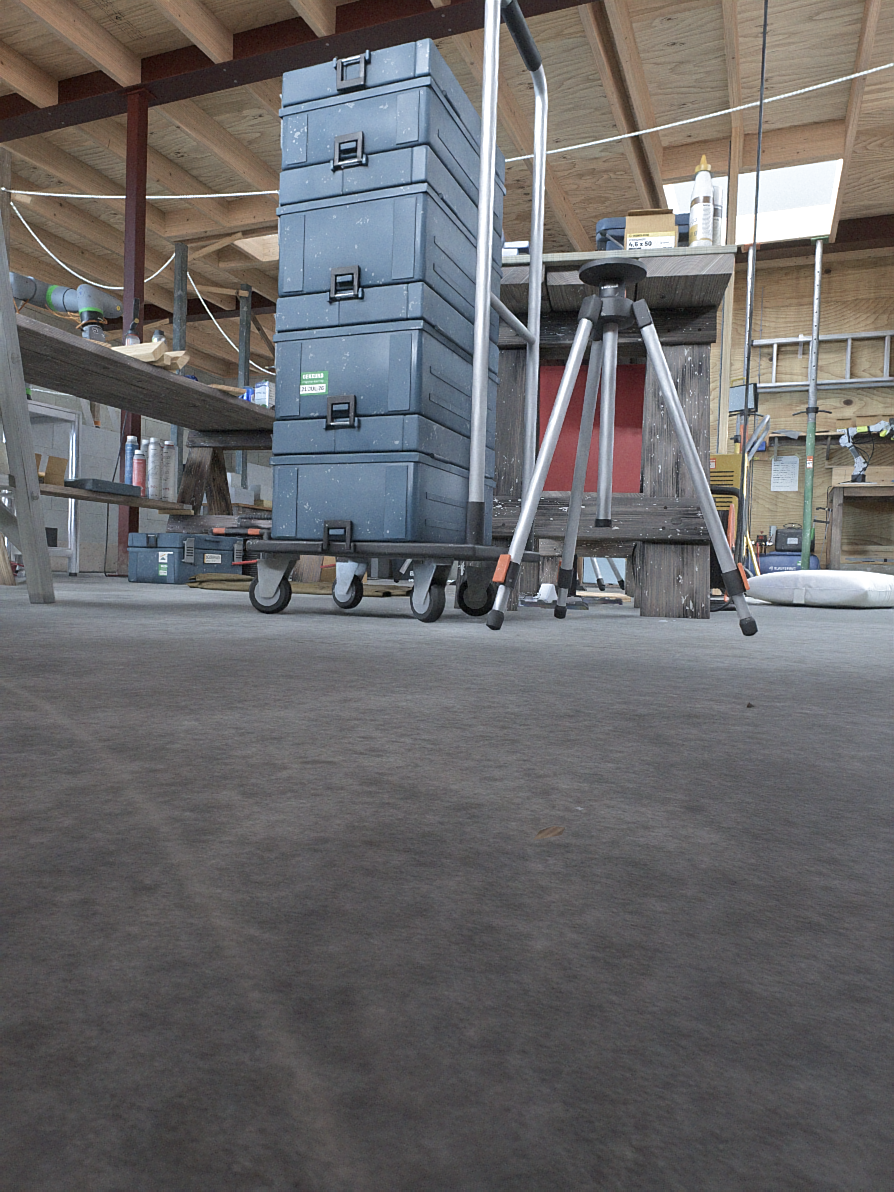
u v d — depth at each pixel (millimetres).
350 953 184
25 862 233
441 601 1350
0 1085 134
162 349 3250
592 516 1922
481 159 1298
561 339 2085
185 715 465
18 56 4404
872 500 6547
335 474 1362
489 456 1633
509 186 5749
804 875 243
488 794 320
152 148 5362
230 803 297
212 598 2059
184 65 4312
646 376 2047
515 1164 120
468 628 1265
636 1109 133
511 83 4540
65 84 4633
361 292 1330
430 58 1290
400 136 1307
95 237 6492
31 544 1531
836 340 6659
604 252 1867
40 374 3355
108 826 267
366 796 312
